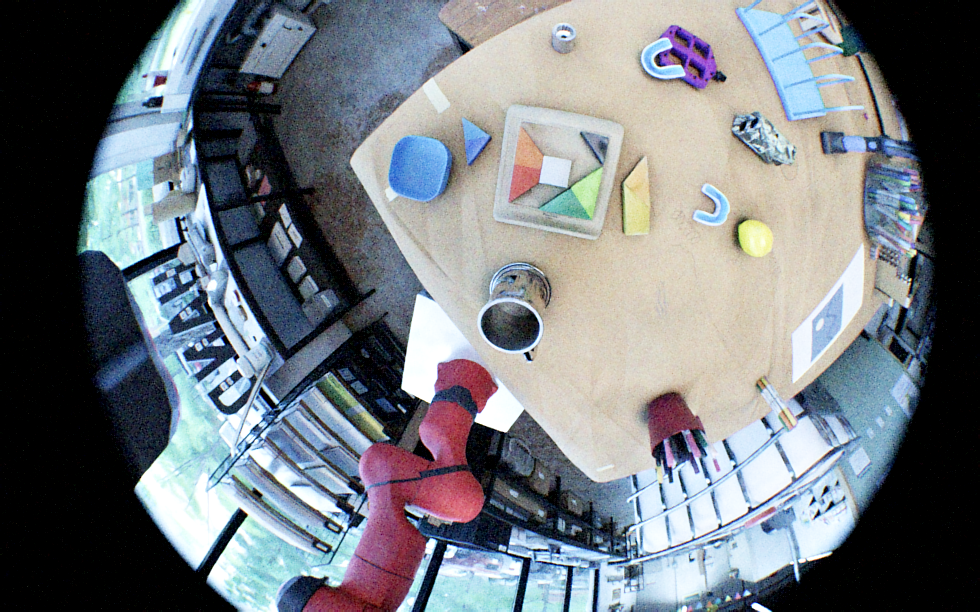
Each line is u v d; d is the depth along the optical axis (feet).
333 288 4.391
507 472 6.245
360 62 3.377
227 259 2.337
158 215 1.260
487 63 0.979
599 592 6.476
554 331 1.484
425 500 0.999
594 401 1.659
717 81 0.757
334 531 1.821
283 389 3.644
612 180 1.068
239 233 3.810
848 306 0.866
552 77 0.965
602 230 1.216
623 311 1.358
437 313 1.953
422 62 3.321
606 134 0.979
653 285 1.268
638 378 1.520
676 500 2.346
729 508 1.418
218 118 2.743
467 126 1.084
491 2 1.336
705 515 1.693
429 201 1.315
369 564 0.510
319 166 4.403
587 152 1.037
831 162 0.611
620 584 8.327
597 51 0.862
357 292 5.468
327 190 4.594
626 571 10.284
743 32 0.523
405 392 4.798
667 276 1.233
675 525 1.989
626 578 9.399
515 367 1.644
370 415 3.817
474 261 1.403
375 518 0.784
